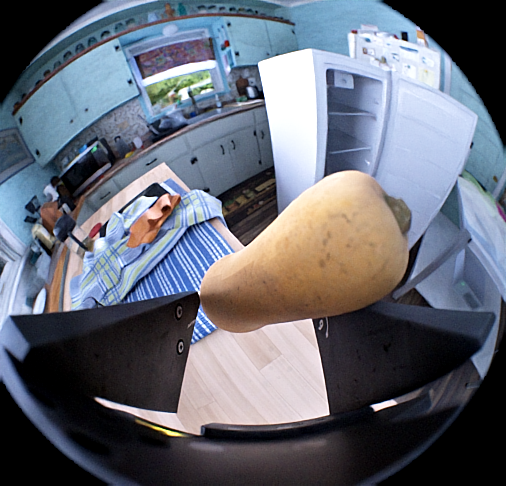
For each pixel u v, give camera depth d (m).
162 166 0.714
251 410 0.156
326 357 0.062
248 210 1.693
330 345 0.061
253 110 1.417
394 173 0.604
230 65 1.187
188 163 1.435
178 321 0.067
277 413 0.146
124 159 1.157
